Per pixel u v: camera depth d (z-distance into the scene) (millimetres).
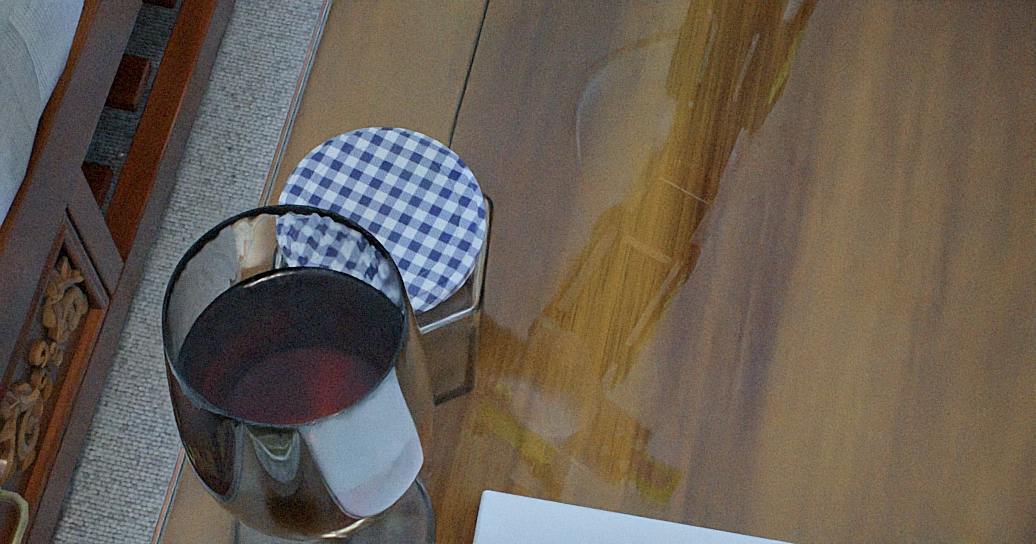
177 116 1139
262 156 1213
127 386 1137
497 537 521
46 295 955
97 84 941
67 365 1034
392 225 463
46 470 1014
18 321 897
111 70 961
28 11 800
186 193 1200
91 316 1055
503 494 527
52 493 1042
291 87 1238
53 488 1041
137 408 1131
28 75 820
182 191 1200
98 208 1003
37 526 1025
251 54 1249
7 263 859
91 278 1018
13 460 954
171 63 1154
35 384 968
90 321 1053
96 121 954
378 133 474
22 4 793
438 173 470
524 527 522
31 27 805
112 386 1137
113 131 1220
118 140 1217
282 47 1252
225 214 1193
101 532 1095
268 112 1229
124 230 1100
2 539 981
